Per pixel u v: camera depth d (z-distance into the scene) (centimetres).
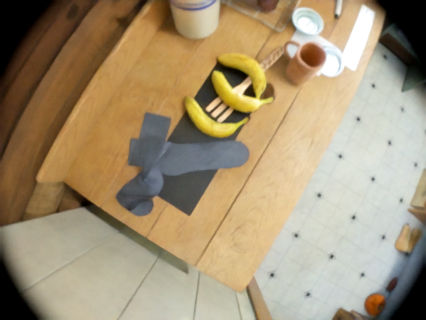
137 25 45.8
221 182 53.2
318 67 44.7
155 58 54.1
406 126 145.9
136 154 52.0
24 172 42.7
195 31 50.9
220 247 52.6
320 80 54.4
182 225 52.7
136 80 53.9
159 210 52.8
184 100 53.8
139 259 68.2
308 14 53.9
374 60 147.5
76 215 69.2
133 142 52.4
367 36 55.0
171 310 53.2
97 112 51.3
